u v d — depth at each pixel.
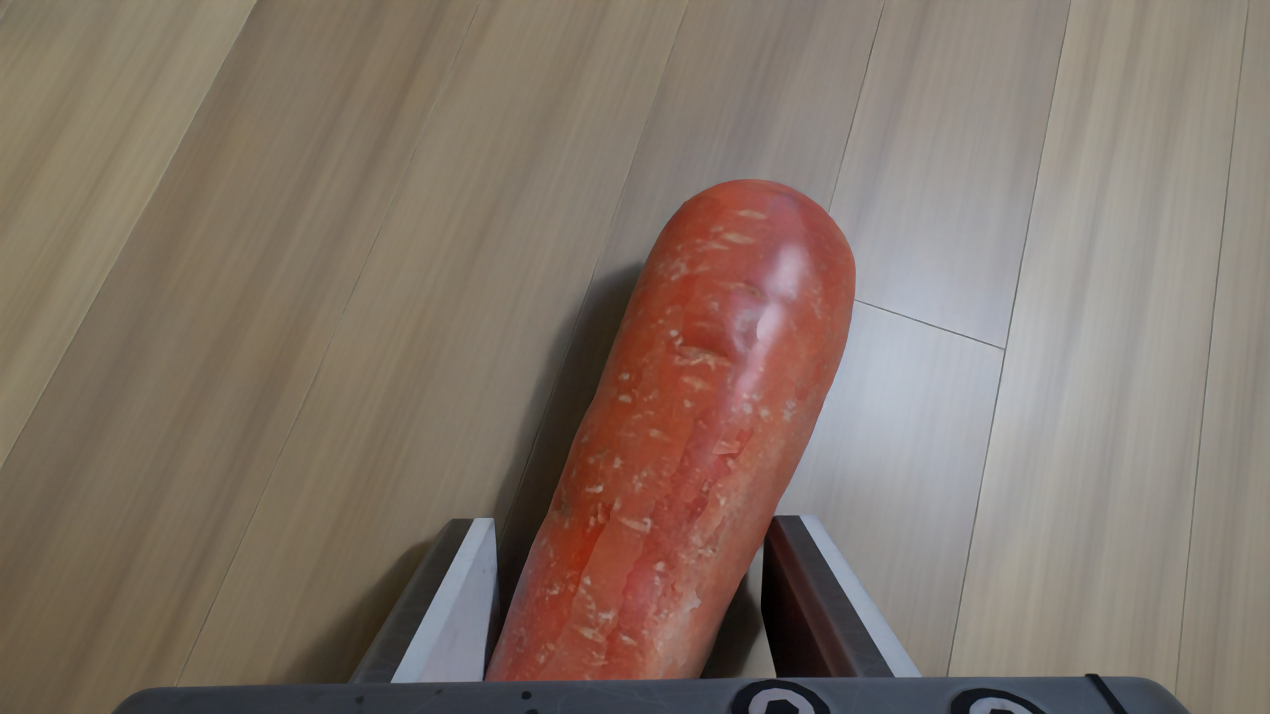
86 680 0.131
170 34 0.163
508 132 0.165
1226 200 0.179
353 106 0.163
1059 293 0.169
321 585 0.139
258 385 0.147
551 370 0.153
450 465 0.146
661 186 0.166
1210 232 0.176
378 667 0.086
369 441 0.146
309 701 0.064
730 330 0.114
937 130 0.176
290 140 0.160
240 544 0.139
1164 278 0.172
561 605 0.111
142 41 0.162
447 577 0.108
